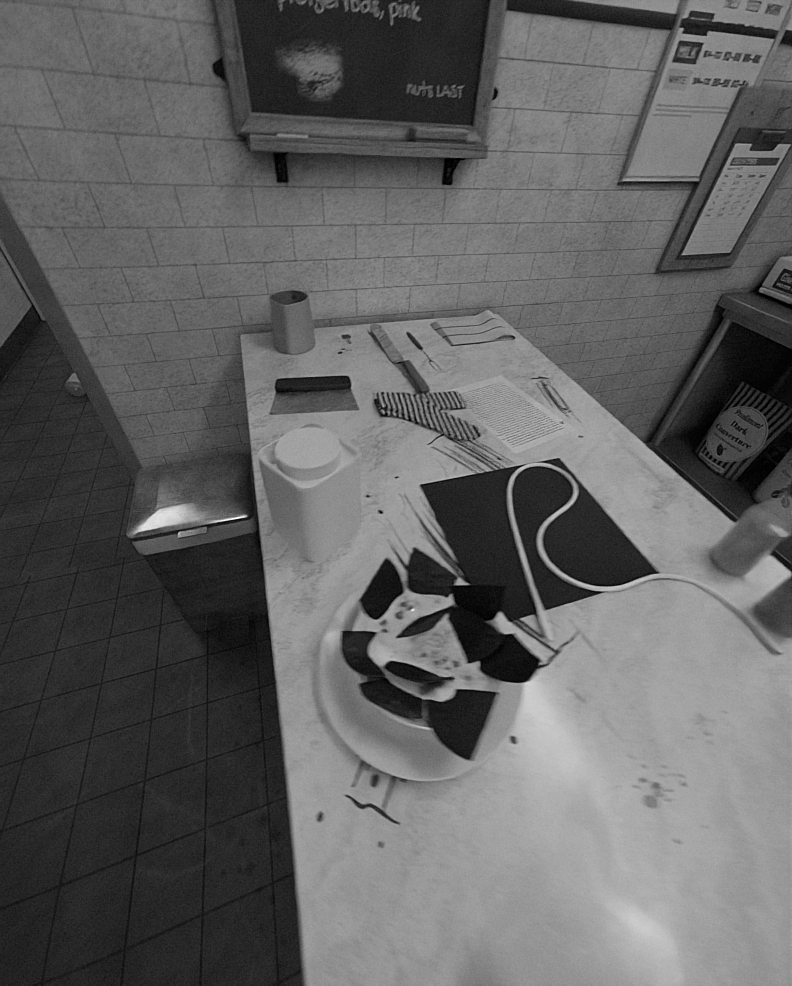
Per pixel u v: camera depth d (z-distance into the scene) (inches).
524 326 53.83
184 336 41.86
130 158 32.24
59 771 44.51
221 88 31.27
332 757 16.66
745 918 14.14
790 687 19.77
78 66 28.68
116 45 28.57
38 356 104.17
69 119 30.08
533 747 17.31
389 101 34.48
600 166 43.45
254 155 34.29
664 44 38.27
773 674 20.16
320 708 17.94
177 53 29.57
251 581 51.72
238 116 31.87
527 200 43.40
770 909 14.33
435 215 41.61
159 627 56.21
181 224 35.81
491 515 26.48
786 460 63.55
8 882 38.63
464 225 43.12
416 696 16.56
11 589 59.03
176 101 31.02
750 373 76.30
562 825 15.53
